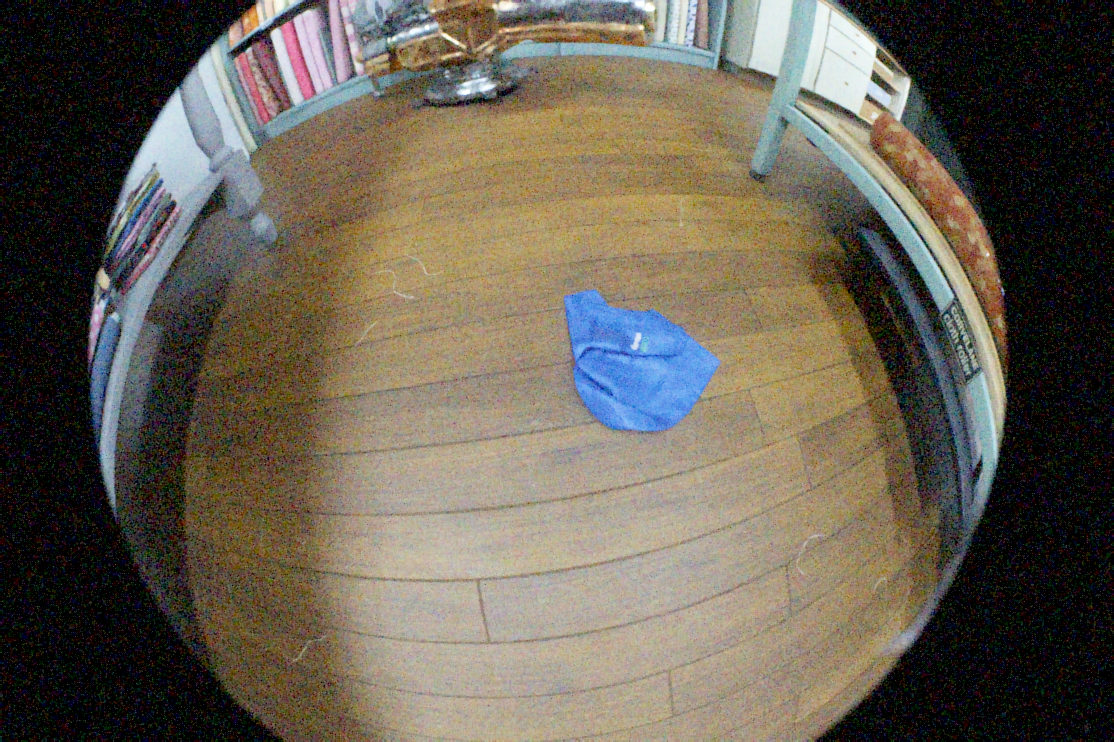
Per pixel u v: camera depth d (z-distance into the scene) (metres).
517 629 0.300
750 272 0.512
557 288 0.500
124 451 0.353
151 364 0.491
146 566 0.212
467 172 0.661
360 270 0.543
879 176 0.311
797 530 0.324
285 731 0.138
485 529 0.356
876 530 0.295
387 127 0.858
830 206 0.634
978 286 0.171
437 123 0.819
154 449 0.374
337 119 1.021
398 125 0.852
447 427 0.412
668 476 0.375
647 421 0.378
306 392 0.438
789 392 0.412
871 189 0.325
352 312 0.500
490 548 0.346
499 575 0.331
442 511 0.365
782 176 0.678
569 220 0.569
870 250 0.342
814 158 0.773
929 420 0.356
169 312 0.579
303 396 0.435
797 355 0.438
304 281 0.546
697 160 0.679
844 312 0.474
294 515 0.352
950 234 0.219
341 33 0.834
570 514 0.362
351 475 0.383
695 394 0.417
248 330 0.503
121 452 0.348
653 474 0.377
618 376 0.417
